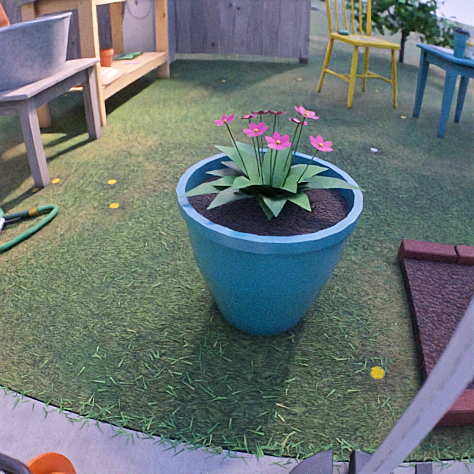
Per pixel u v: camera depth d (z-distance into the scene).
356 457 0.581
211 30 3.457
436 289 0.981
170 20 3.255
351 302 1.000
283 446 0.681
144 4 2.875
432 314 0.907
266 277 0.732
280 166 0.837
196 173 0.881
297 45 3.411
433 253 1.069
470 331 0.237
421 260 1.083
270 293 0.764
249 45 3.493
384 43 2.180
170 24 3.277
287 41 3.405
